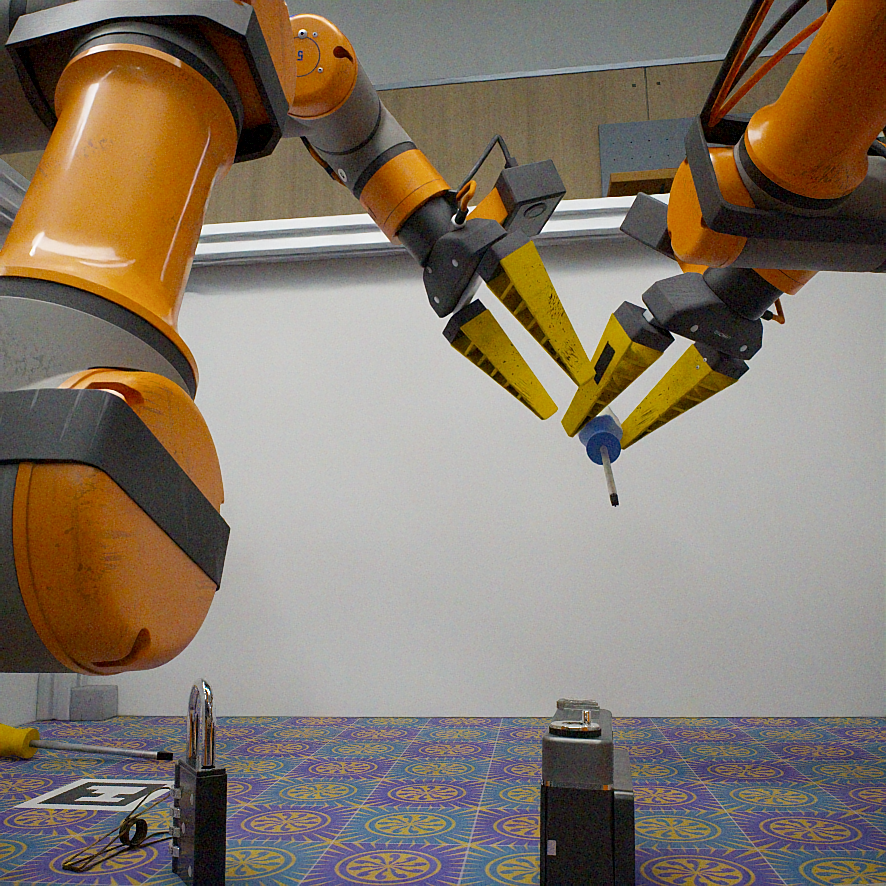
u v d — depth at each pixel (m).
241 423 1.028
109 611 0.217
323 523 0.995
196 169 0.330
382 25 1.962
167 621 0.246
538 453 0.978
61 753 0.765
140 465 0.233
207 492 0.276
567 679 0.933
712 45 1.847
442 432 0.996
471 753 0.741
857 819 0.516
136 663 0.233
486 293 1.018
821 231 0.428
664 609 0.933
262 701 0.969
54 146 0.310
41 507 0.210
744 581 0.928
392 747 0.774
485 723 0.899
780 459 0.945
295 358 1.033
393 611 0.968
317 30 0.539
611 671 0.929
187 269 0.321
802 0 0.410
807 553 0.925
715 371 0.639
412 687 0.952
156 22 0.335
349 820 0.535
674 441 0.962
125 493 0.226
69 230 0.282
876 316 0.958
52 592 0.212
